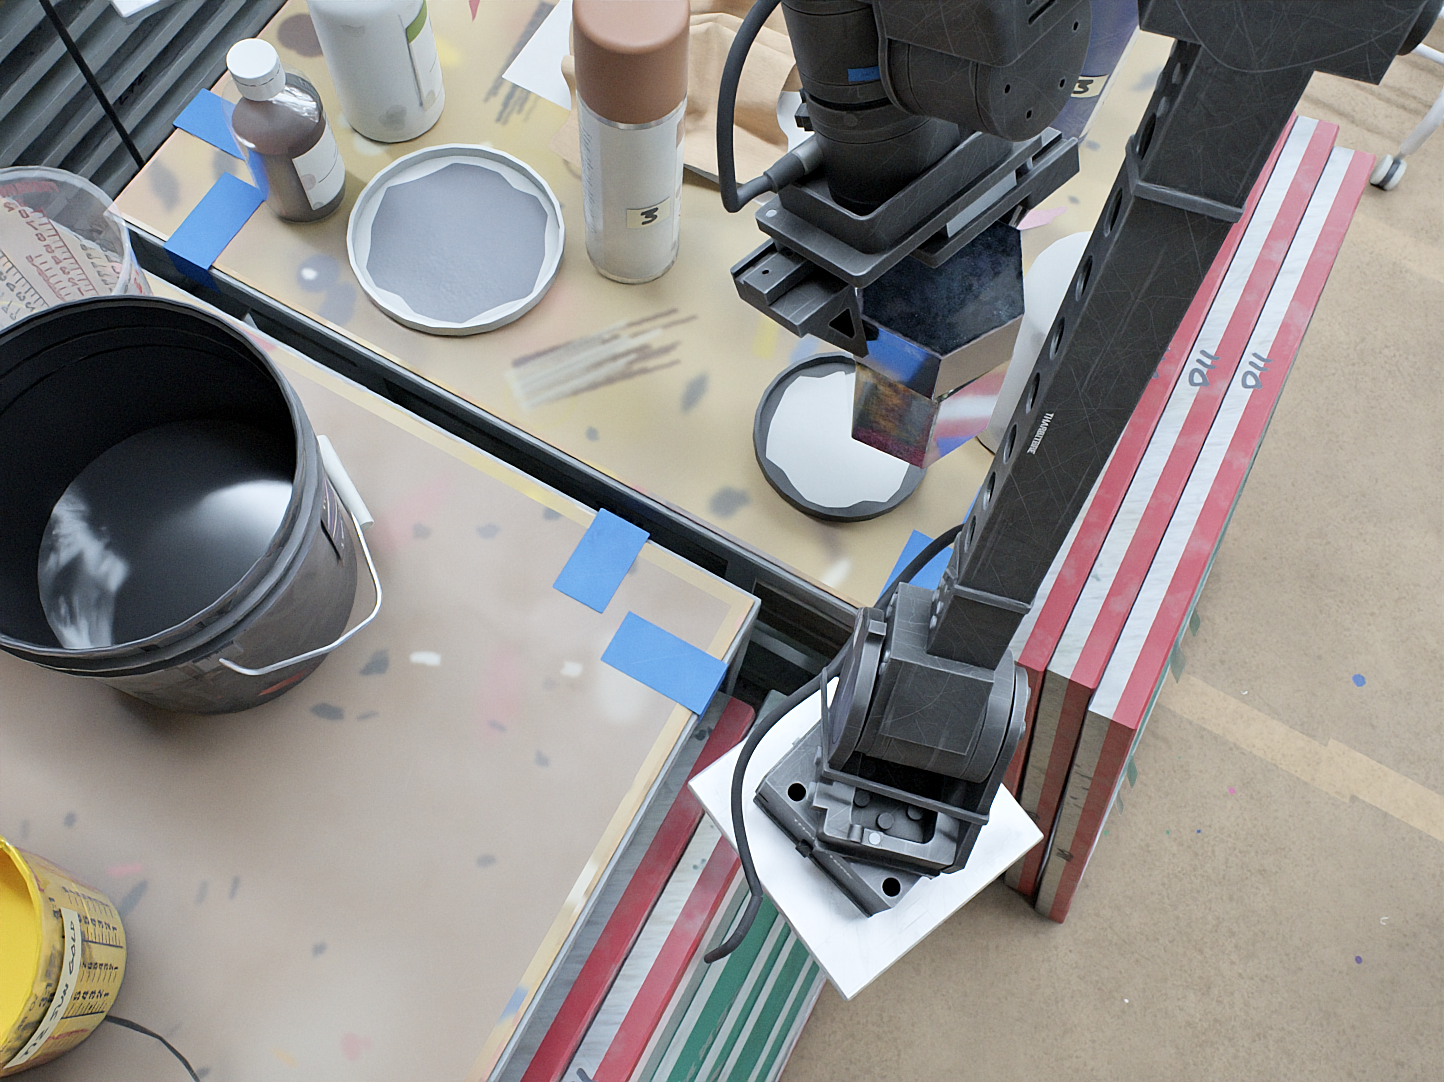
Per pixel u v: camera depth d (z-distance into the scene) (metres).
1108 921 1.625
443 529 0.808
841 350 0.870
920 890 0.736
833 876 0.729
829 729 0.656
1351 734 1.730
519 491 0.821
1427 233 2.025
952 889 0.738
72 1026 0.653
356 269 0.856
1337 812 1.691
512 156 0.895
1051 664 0.944
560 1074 0.820
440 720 0.766
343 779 0.750
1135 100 0.959
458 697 0.771
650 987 0.841
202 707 0.733
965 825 0.636
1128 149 0.405
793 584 0.817
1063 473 0.477
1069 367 0.441
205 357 0.685
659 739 0.770
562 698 0.775
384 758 0.756
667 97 0.707
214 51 1.724
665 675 0.783
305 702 0.765
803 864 0.738
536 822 0.748
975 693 0.571
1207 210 0.386
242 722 0.758
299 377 0.839
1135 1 0.788
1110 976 1.601
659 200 0.795
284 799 0.744
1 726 0.750
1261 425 1.016
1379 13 0.337
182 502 0.736
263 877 0.729
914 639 0.576
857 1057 1.551
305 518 0.628
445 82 0.928
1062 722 1.021
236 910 0.722
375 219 0.882
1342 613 1.790
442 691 0.772
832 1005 1.570
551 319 0.865
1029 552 0.512
